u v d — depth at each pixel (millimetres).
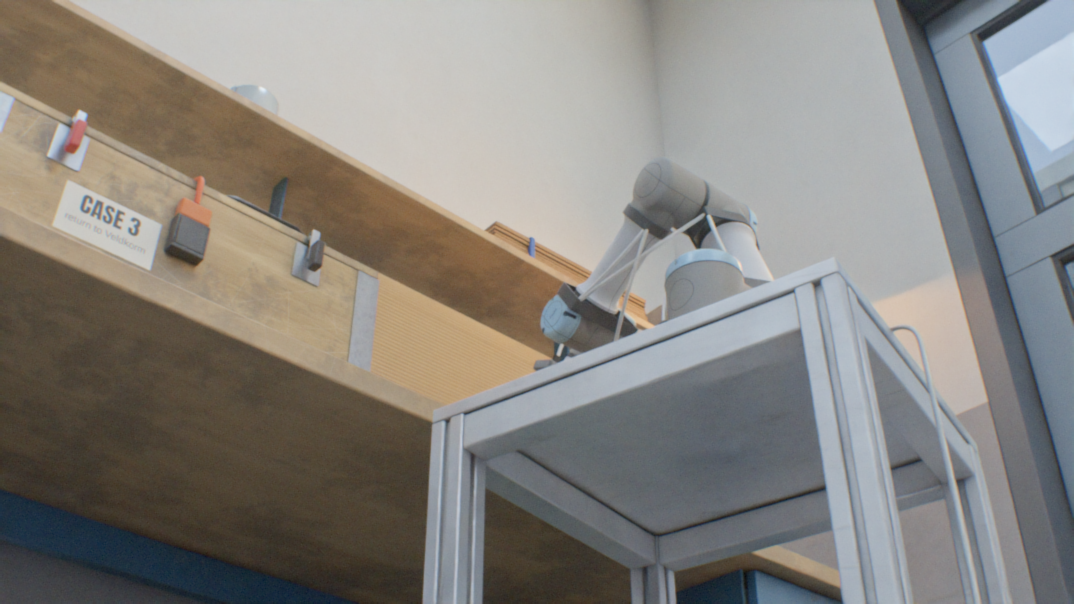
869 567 731
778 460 1135
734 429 1078
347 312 1245
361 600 1660
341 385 1116
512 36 2845
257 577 1561
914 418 983
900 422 989
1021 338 2161
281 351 1077
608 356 968
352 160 1772
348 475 1291
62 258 944
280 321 1170
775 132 2813
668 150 3142
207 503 1366
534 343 2208
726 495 1207
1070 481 1957
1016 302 2204
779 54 2924
